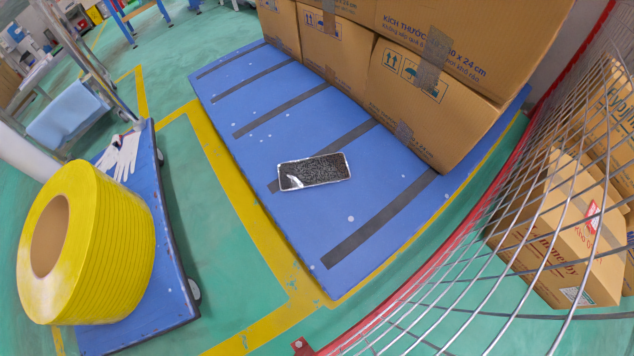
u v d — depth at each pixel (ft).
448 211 1.891
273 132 1.925
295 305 1.657
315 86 2.176
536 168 1.361
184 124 2.804
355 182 1.620
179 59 3.853
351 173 1.659
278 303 1.674
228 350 1.494
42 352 1.257
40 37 7.999
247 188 2.219
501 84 0.769
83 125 1.729
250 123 2.004
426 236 1.810
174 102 3.100
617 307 0.870
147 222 1.496
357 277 1.303
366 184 1.604
